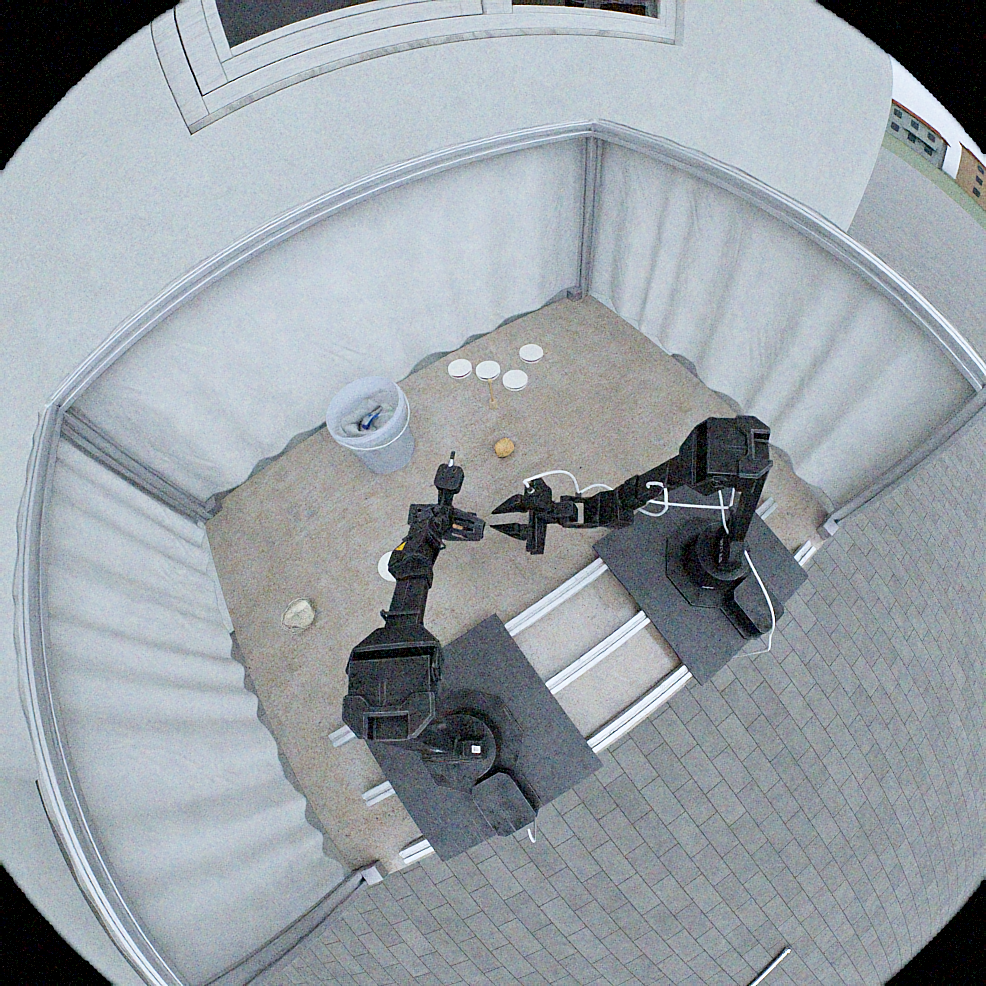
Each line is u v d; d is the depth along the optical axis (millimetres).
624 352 1108
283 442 1072
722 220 677
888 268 402
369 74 444
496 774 636
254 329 755
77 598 450
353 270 782
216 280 572
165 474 872
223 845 435
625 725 701
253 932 328
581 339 1142
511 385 1073
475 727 650
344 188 587
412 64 460
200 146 392
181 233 504
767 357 817
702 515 850
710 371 992
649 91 692
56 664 341
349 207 619
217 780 539
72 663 377
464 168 710
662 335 1089
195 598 828
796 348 711
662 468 563
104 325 517
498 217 876
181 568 810
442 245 859
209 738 576
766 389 859
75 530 509
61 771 227
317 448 1069
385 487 995
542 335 1162
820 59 542
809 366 719
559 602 812
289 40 315
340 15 309
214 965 220
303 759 743
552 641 811
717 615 759
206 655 745
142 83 197
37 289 345
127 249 447
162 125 307
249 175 500
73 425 542
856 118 917
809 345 684
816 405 755
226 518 1011
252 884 419
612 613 822
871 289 470
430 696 356
